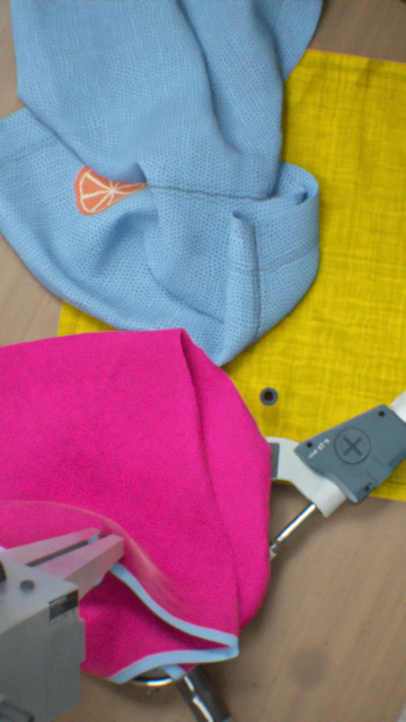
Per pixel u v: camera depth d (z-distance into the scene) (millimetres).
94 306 947
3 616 739
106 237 953
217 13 971
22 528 900
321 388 960
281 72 979
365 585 947
